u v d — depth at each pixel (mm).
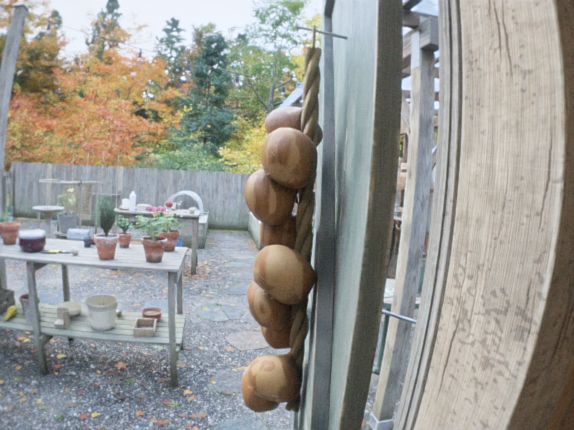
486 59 133
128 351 2241
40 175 7405
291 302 359
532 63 107
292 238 401
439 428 146
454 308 151
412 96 1513
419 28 1428
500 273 125
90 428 1370
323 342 316
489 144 134
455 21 151
